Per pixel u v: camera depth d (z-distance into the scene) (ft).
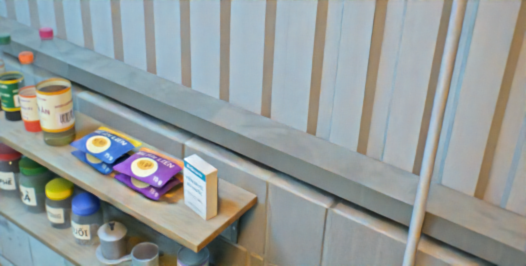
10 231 6.779
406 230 3.611
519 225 3.272
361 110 3.769
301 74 3.951
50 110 4.348
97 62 5.000
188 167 3.783
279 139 3.989
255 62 4.153
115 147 4.202
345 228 3.756
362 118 3.802
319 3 3.691
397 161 3.744
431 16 3.283
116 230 4.612
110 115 4.845
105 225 4.674
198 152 4.351
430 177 3.172
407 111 3.578
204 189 3.707
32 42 5.329
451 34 2.810
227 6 4.192
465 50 3.284
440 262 3.413
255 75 4.195
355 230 3.712
